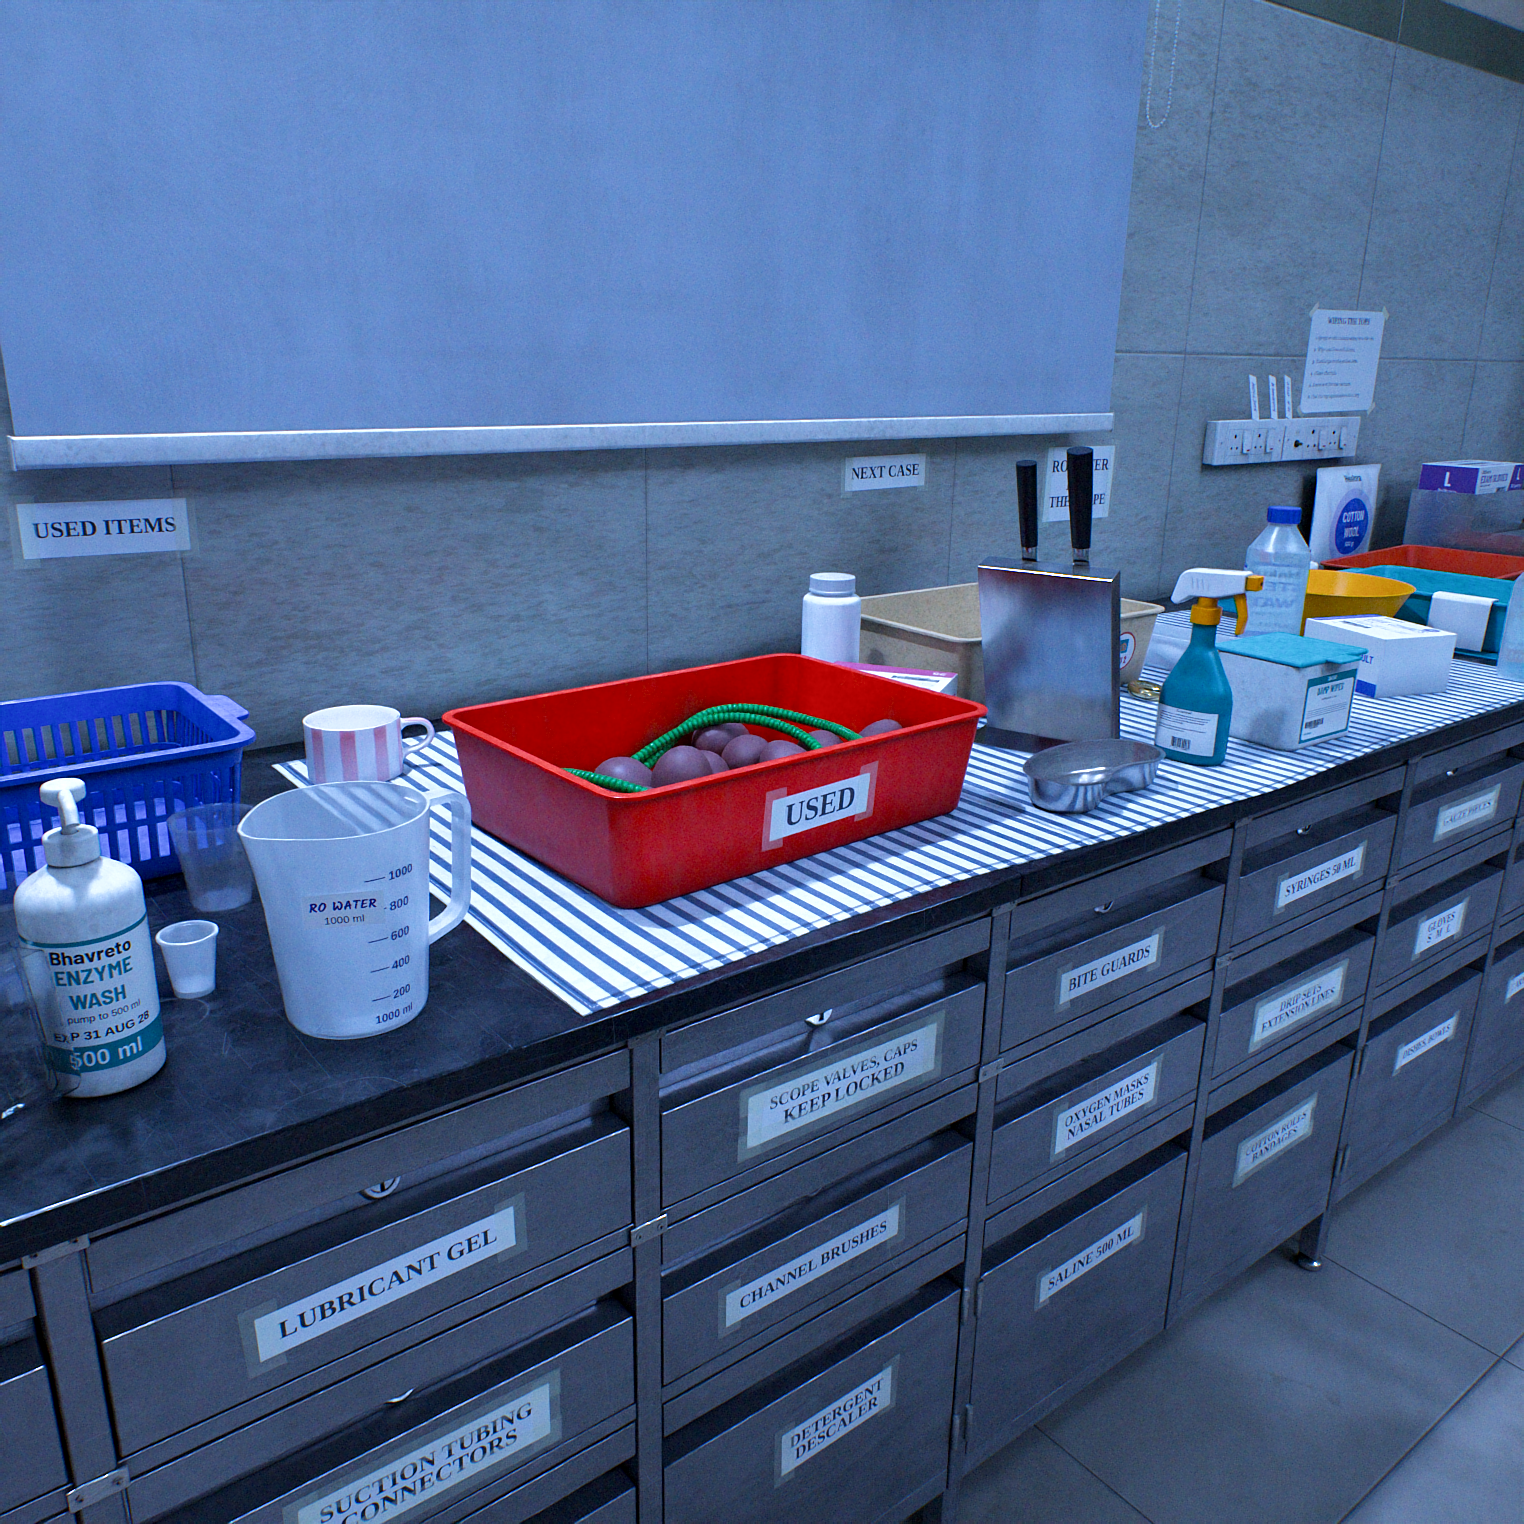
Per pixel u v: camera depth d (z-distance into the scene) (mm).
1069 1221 1400
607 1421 1023
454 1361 909
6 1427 719
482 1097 871
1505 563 2681
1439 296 2883
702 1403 1089
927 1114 1185
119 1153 730
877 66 1700
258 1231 820
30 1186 700
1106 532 2350
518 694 1671
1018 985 1223
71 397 1219
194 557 1381
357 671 1527
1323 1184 1810
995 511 2150
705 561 1804
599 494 1671
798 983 1038
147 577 1357
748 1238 1102
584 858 1074
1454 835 1787
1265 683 1520
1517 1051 2192
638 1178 974
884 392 1852
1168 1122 1479
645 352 1592
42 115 1150
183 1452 794
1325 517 2721
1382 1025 1828
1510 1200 2050
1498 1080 2172
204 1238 765
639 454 1693
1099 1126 1383
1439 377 2976
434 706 1601
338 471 1454
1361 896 1651
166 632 1382
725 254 1628
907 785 1227
